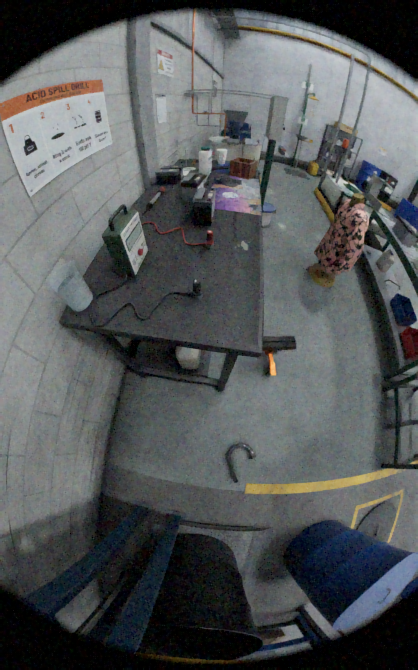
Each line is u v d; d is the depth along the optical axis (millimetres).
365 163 2746
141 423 1284
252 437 1261
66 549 467
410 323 1395
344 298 1817
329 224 2475
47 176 391
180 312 627
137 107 577
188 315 623
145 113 659
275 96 772
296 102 2148
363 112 1595
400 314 1405
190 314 624
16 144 186
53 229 537
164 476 1126
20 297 466
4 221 309
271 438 1256
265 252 2049
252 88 2053
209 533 903
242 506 1037
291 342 1316
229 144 1634
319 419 1305
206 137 2348
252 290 672
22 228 393
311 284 1872
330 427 1273
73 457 786
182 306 637
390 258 1606
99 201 749
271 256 2024
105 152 619
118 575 651
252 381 1438
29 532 300
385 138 1935
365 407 1326
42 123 215
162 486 1093
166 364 1276
